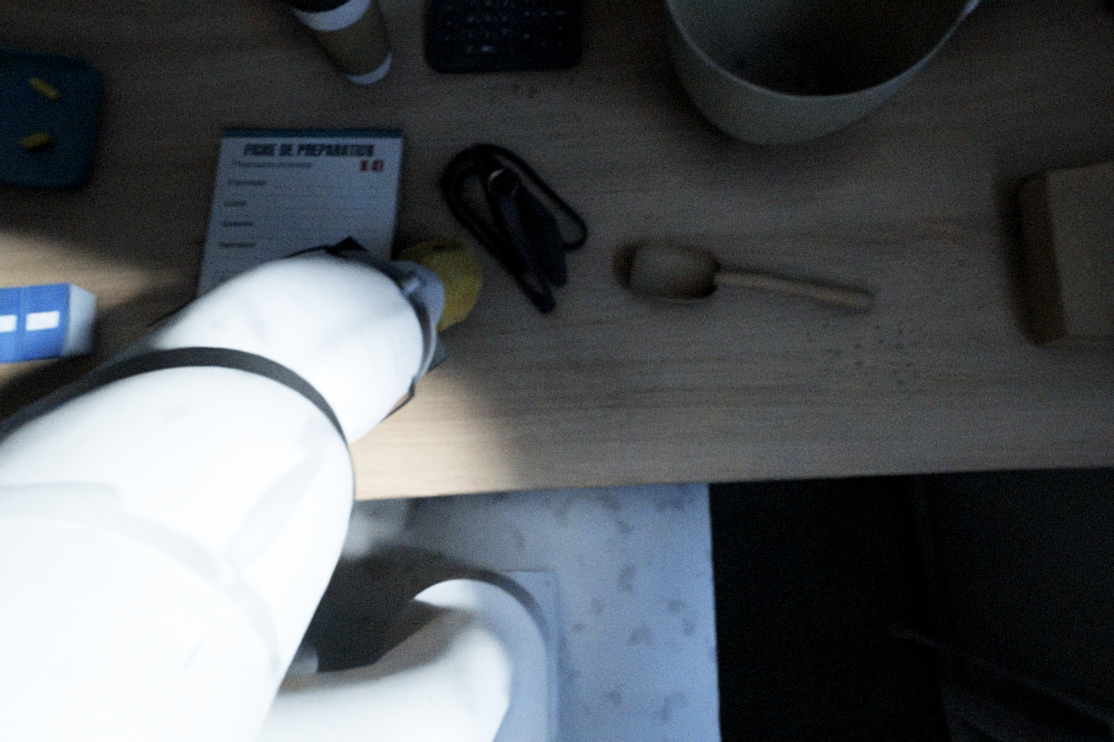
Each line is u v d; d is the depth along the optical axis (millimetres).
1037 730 866
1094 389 446
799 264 478
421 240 504
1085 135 483
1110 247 437
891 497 1277
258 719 131
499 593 471
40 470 125
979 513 1060
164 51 555
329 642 544
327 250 281
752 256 482
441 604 472
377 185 504
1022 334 457
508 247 494
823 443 451
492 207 462
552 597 534
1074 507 866
